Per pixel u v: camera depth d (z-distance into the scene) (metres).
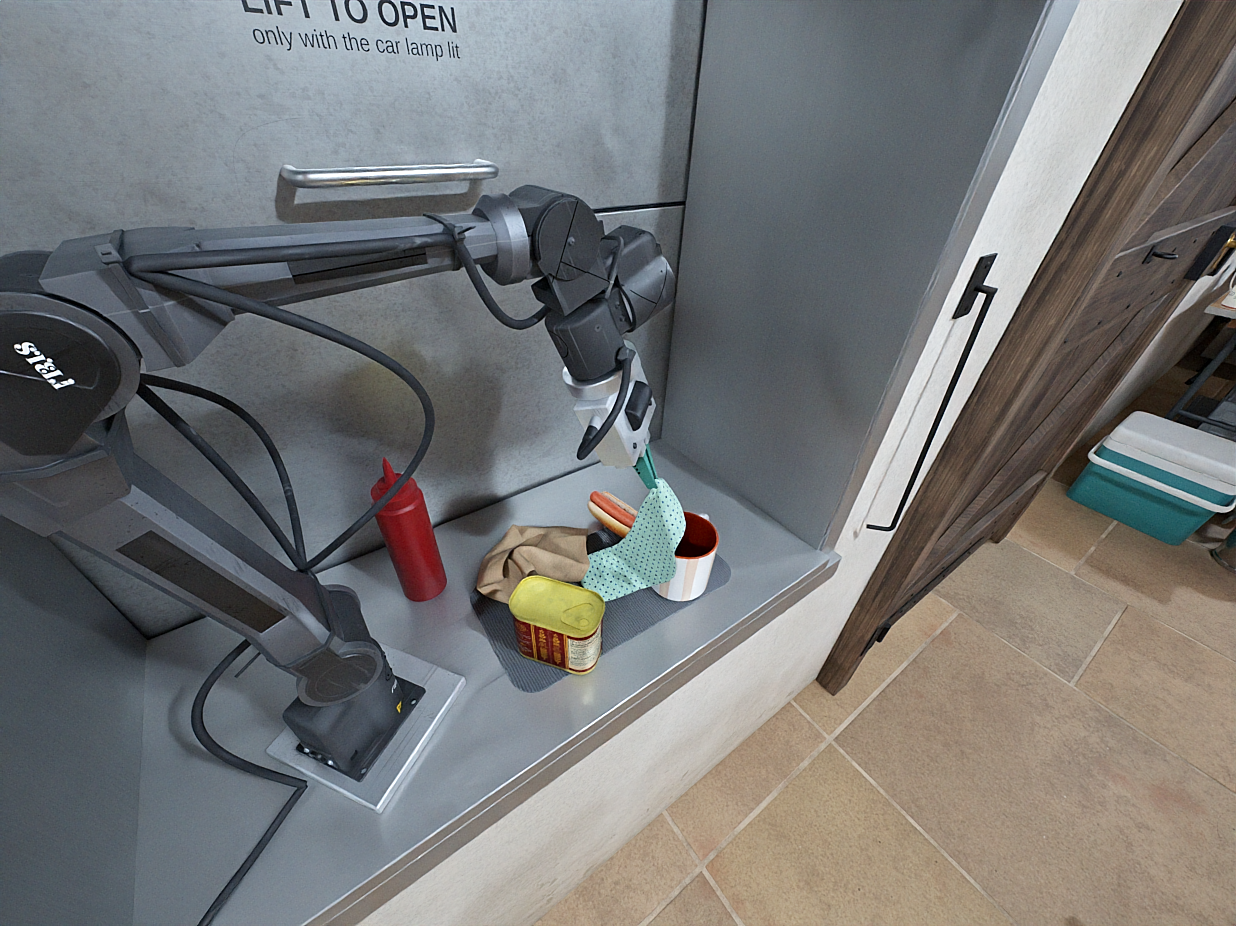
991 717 1.252
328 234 0.257
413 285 0.537
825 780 1.124
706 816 1.060
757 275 0.631
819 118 0.504
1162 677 1.355
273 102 0.401
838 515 0.667
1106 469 1.847
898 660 1.375
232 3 0.362
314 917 0.378
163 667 0.538
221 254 0.212
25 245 0.365
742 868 0.990
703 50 0.585
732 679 0.837
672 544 0.550
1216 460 1.621
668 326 0.798
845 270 0.535
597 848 0.897
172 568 0.287
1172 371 3.018
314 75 0.407
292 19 0.384
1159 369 2.601
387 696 0.459
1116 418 2.524
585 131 0.560
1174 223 0.871
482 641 0.574
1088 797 1.110
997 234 0.530
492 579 0.590
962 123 0.412
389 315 0.539
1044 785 1.128
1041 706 1.279
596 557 0.638
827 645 1.178
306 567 0.413
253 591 0.324
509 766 0.467
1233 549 1.664
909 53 0.425
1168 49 0.515
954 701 1.283
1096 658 1.397
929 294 0.481
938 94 0.419
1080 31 0.416
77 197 0.367
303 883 0.394
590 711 0.512
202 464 0.508
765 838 1.031
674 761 0.896
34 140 0.343
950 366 0.660
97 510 0.251
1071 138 0.513
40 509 0.236
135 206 0.387
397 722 0.480
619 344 0.404
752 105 0.558
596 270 0.356
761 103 0.549
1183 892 0.978
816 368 0.606
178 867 0.400
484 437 0.699
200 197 0.405
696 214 0.679
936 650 1.404
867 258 0.512
